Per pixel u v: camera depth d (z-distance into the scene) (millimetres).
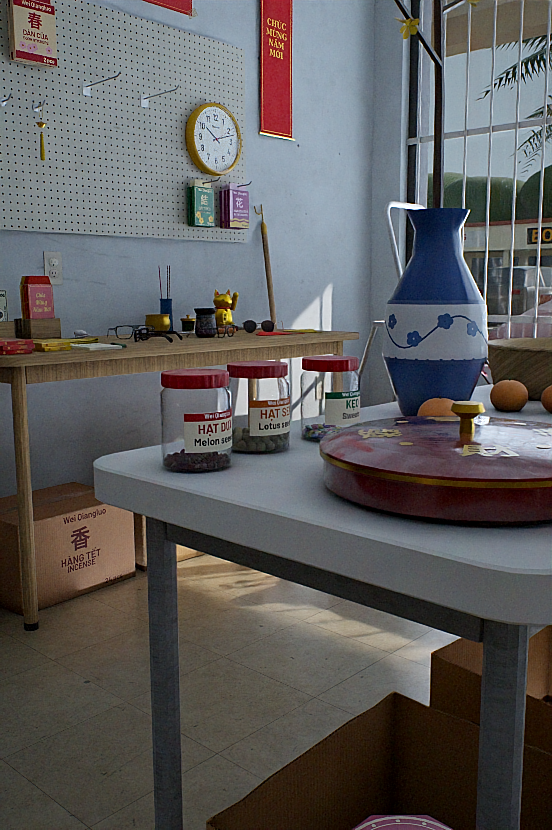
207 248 3284
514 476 690
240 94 3299
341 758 1240
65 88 2715
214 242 3309
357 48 3850
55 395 2835
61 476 2888
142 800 1471
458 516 702
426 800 1323
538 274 3544
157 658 1017
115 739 1671
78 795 1486
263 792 1099
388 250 4024
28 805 1458
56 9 2660
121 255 2978
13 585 2309
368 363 4181
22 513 2149
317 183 3740
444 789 1296
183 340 2637
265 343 2679
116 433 3046
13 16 2500
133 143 2939
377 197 4031
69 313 2842
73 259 2831
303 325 3772
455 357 1231
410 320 1242
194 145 3094
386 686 1889
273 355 2811
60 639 2148
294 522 745
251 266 3480
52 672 1963
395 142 3922
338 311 3953
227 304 3162
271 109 3448
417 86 3871
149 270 3080
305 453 1026
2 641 2137
